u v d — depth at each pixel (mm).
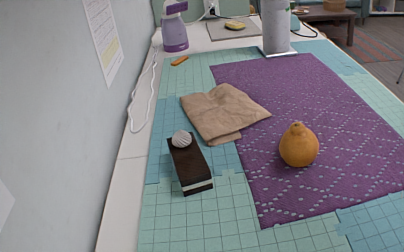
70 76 471
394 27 3747
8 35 296
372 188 413
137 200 496
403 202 379
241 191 461
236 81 781
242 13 1433
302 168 479
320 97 658
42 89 374
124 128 761
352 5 3647
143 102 793
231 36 1133
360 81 704
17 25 316
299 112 618
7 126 285
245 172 492
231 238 389
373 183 421
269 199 435
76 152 460
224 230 402
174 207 451
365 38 3399
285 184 455
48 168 363
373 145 494
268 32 852
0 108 275
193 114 642
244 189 464
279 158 508
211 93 737
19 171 296
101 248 415
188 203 454
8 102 292
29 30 345
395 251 316
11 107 297
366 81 700
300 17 2972
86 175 484
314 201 416
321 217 392
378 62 2782
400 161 447
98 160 551
